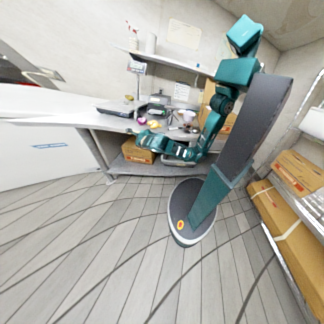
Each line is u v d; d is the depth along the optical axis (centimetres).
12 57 69.0
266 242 67.0
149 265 47.5
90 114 48.4
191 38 90.4
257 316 48.8
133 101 77.3
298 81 97.4
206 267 50.8
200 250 54.5
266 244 66.1
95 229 52.8
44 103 53.4
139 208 63.7
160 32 79.5
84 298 43.4
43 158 57.4
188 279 47.5
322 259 56.2
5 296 45.0
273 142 120.9
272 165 82.6
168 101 83.8
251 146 19.8
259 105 18.1
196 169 105.6
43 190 64.1
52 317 42.3
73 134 53.9
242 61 20.8
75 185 66.3
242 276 52.9
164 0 68.6
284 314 52.1
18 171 58.3
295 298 56.3
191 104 128.7
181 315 43.5
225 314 46.1
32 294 44.6
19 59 69.5
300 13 67.2
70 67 73.4
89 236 51.3
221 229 67.2
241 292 50.1
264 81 17.0
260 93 17.8
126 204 63.1
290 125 69.3
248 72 19.8
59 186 65.6
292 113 101.5
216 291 47.9
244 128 21.1
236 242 62.1
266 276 56.2
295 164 63.1
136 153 79.8
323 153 66.8
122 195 67.1
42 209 58.2
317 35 79.0
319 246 60.3
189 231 49.4
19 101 51.2
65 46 68.4
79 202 60.0
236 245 60.8
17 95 55.7
